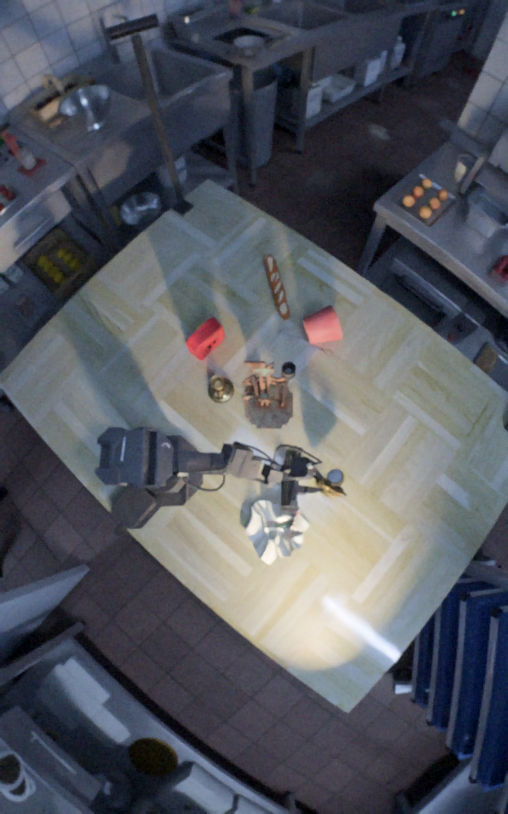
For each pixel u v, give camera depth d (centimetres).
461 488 96.5
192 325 108.3
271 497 96.5
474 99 101.7
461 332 147.4
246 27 143.8
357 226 210.5
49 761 75.7
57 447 99.7
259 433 100.5
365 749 141.9
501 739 72.8
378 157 226.7
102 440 55.0
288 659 86.3
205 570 92.0
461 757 81.5
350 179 220.5
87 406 102.5
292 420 101.4
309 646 87.1
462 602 101.4
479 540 92.9
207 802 110.0
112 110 122.1
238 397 103.0
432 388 103.4
